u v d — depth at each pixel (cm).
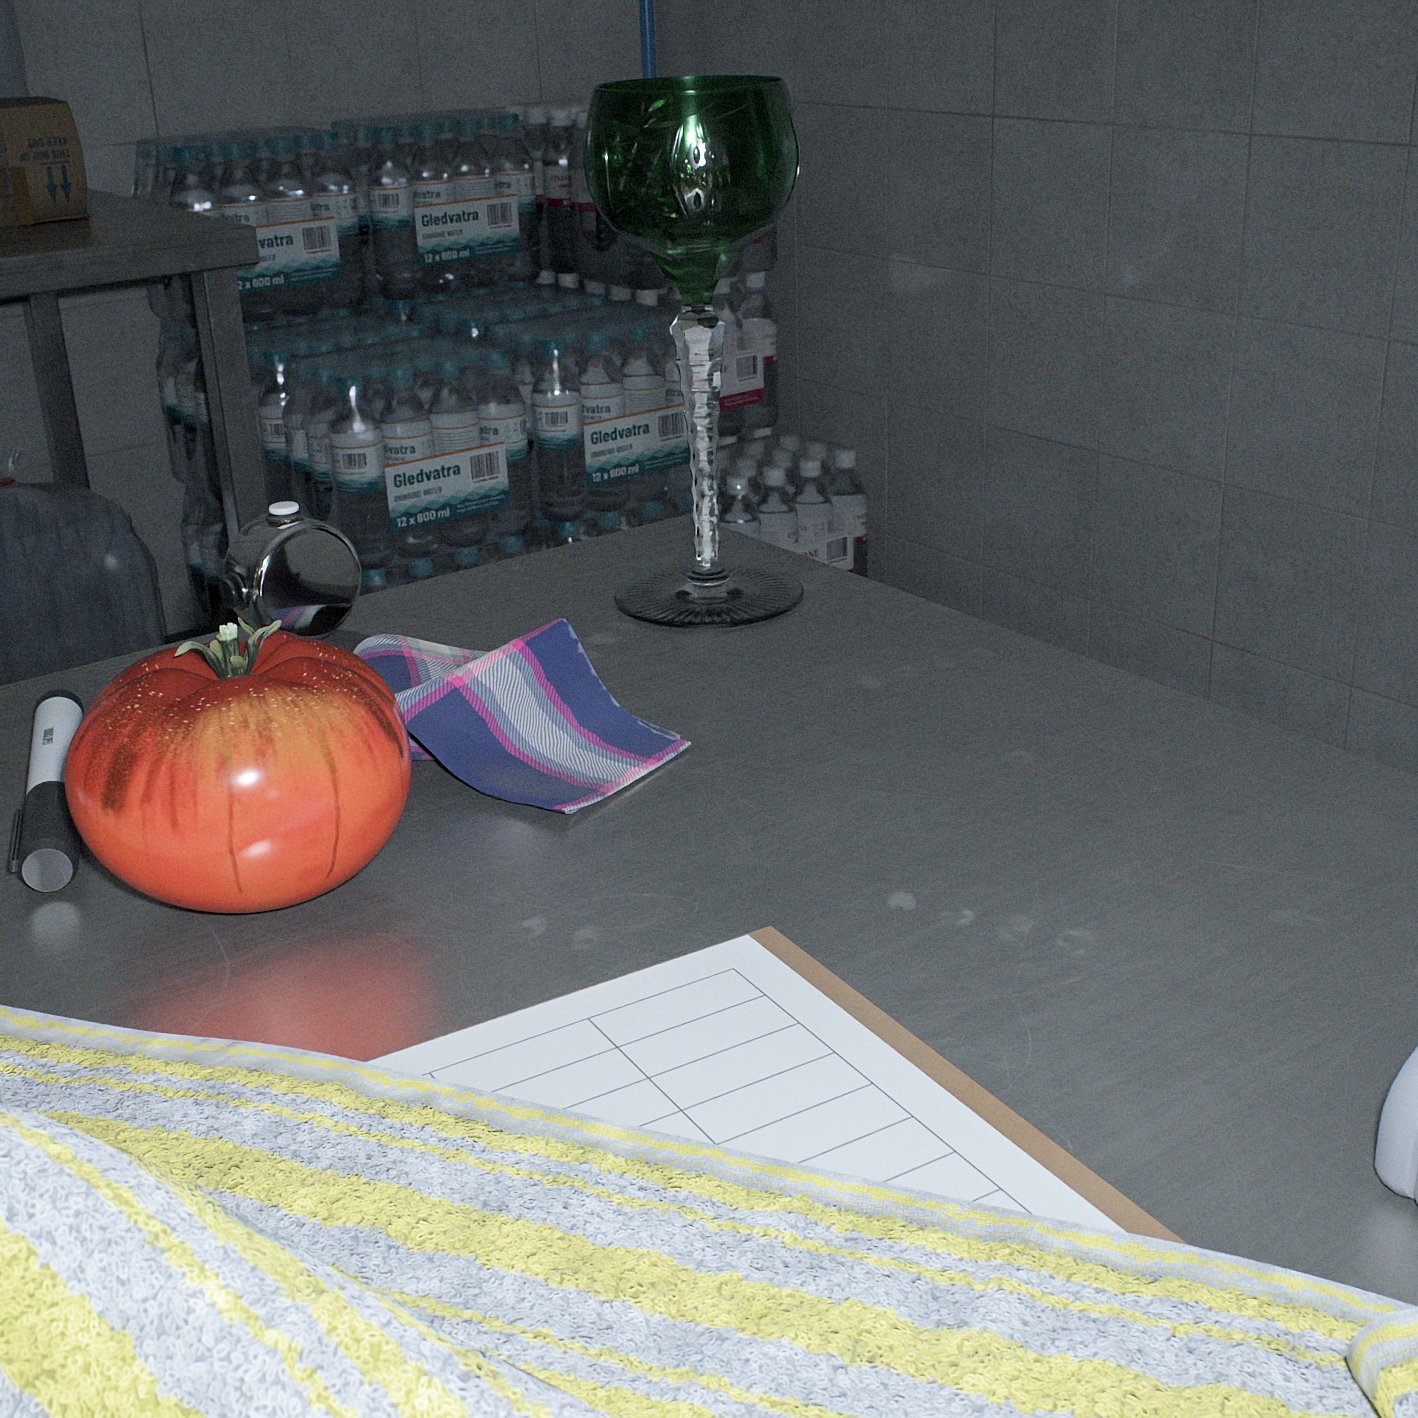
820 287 278.9
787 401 292.7
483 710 62.4
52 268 180.7
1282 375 216.0
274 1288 30.0
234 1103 44.0
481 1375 29.5
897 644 73.0
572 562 84.2
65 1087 45.6
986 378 255.6
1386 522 209.9
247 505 202.5
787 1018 47.4
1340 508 214.4
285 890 51.9
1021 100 237.2
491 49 278.8
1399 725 215.6
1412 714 213.8
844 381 280.1
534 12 281.3
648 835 58.3
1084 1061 45.9
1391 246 200.2
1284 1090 44.5
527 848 57.8
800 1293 37.2
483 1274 38.1
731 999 48.3
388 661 69.1
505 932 52.9
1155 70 219.2
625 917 53.5
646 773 62.6
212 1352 29.4
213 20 252.8
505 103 282.8
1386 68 195.3
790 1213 39.5
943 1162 41.6
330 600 71.1
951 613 76.1
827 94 266.4
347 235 250.1
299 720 50.8
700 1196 40.2
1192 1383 34.5
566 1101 44.4
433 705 61.8
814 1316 36.6
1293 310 212.4
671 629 75.6
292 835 50.6
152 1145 42.6
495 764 61.8
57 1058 46.9
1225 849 56.0
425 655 70.4
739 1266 38.0
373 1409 28.8
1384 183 198.9
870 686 69.1
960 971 50.1
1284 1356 35.1
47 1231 30.0
